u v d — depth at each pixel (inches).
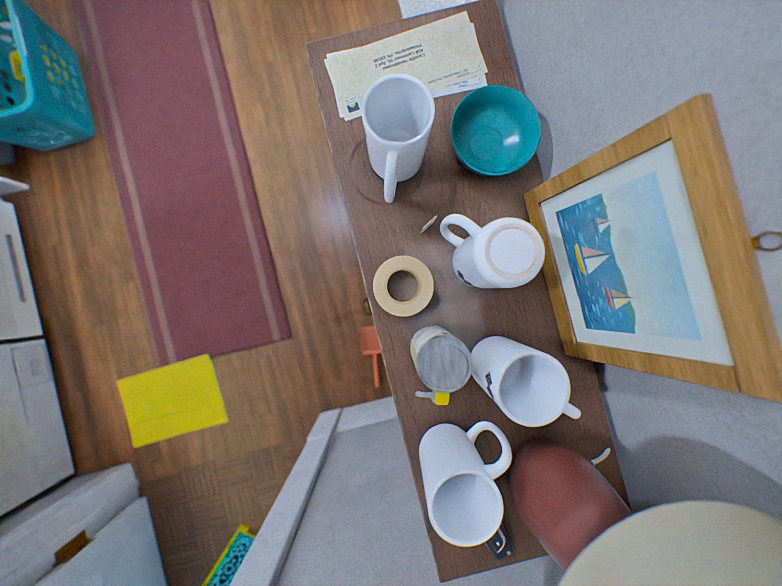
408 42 16.91
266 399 47.03
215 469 46.81
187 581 46.44
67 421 46.91
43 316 47.25
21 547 32.61
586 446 16.55
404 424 16.56
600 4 11.66
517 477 14.53
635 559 7.15
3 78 45.51
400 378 16.61
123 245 47.50
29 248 47.46
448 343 11.88
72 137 45.93
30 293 46.15
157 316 46.98
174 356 46.86
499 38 17.02
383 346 16.65
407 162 14.00
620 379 15.88
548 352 16.66
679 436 13.07
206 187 47.54
